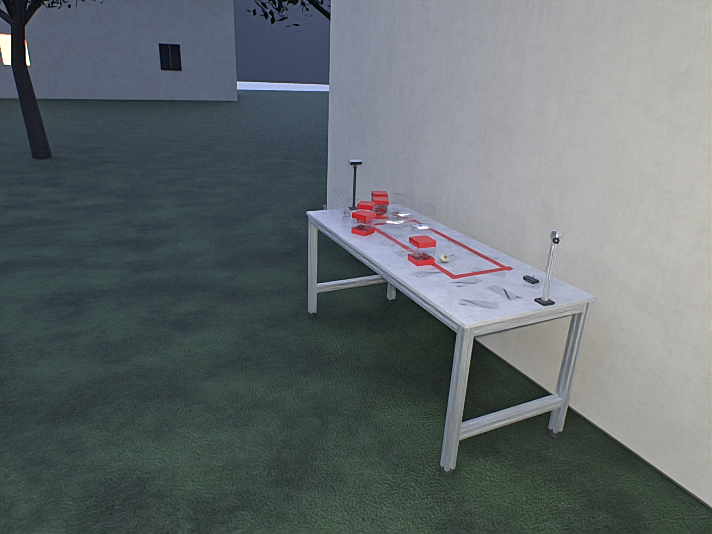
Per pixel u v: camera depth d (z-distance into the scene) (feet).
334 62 15.741
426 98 11.731
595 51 7.736
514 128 9.418
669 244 7.105
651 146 7.152
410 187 12.822
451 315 6.717
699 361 6.945
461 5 10.267
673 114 6.826
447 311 6.796
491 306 6.995
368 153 14.552
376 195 11.289
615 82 7.511
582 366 8.733
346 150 15.792
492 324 6.727
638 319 7.678
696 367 6.992
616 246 7.849
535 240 9.316
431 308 7.252
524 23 8.888
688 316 6.999
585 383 8.723
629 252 7.666
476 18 9.932
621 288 7.866
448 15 10.663
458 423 7.129
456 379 6.856
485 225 10.485
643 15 7.013
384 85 13.297
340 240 9.807
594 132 7.933
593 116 7.912
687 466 7.292
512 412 7.660
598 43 7.674
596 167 7.982
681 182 6.849
